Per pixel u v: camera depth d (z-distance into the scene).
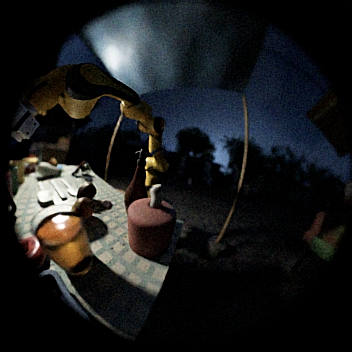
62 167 0.242
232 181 7.083
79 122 2.051
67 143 0.589
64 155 0.622
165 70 0.519
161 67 0.479
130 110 0.231
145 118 0.359
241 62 0.243
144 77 0.602
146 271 0.077
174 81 0.674
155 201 0.150
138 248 0.105
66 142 0.566
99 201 0.219
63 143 0.514
